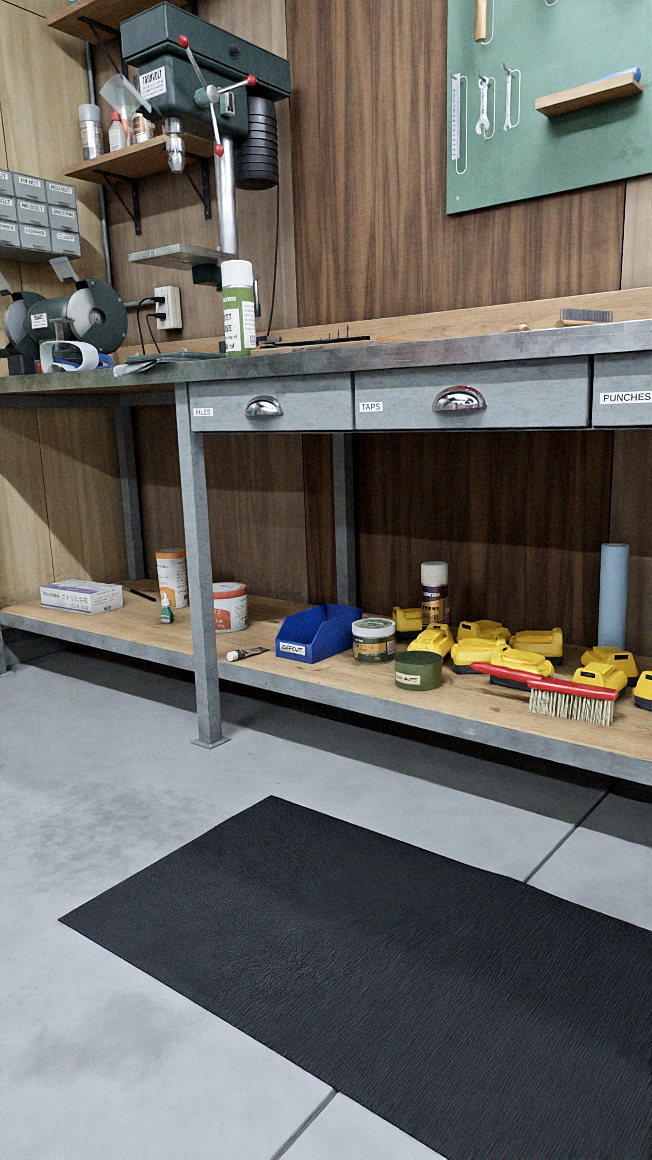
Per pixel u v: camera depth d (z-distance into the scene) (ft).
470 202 6.318
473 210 6.367
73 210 8.009
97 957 3.936
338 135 6.983
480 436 6.677
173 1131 2.989
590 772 5.698
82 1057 3.340
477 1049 3.295
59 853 4.874
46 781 5.836
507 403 4.284
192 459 5.884
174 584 7.994
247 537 8.527
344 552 7.508
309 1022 3.462
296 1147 2.907
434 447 6.959
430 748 6.169
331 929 4.058
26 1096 3.167
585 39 5.620
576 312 4.081
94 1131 3.003
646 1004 3.515
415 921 4.103
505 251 6.269
